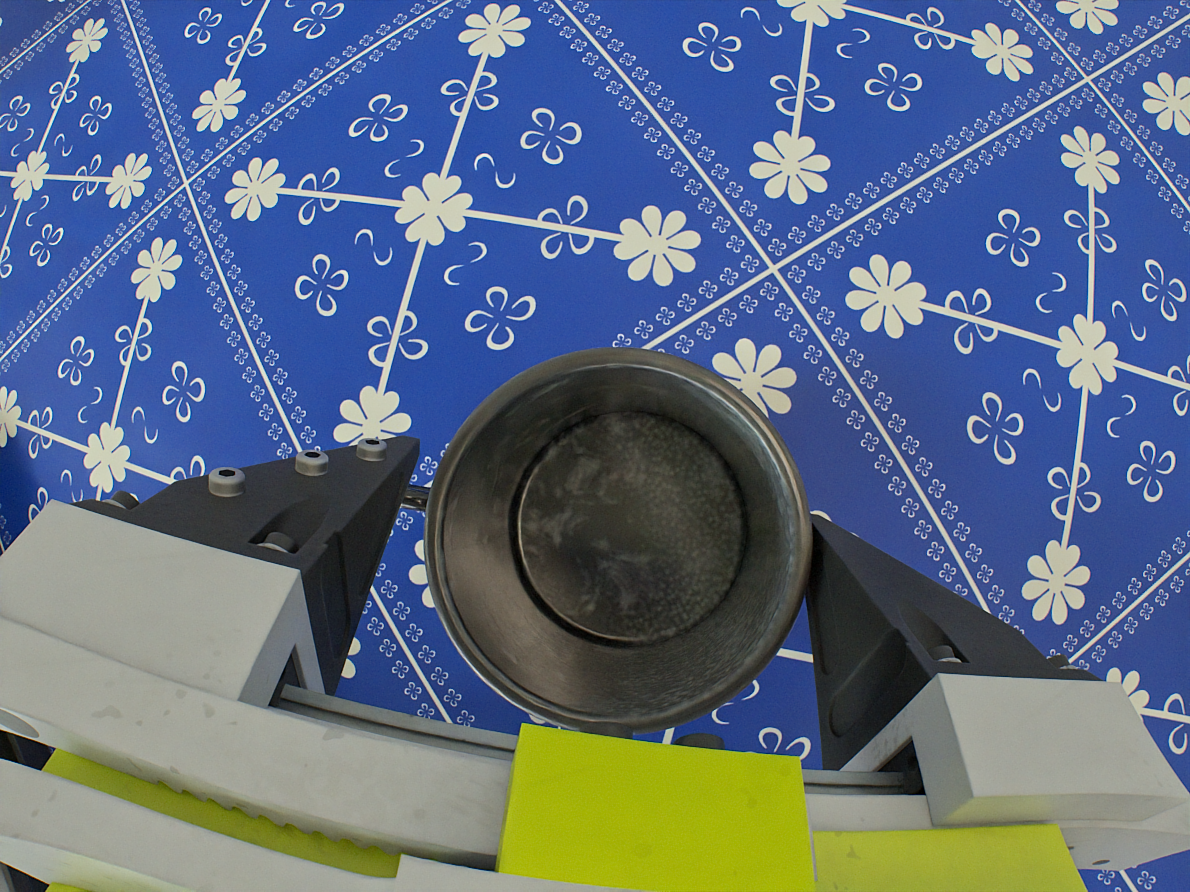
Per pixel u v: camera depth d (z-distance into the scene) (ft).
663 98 0.755
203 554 0.251
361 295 0.771
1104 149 0.682
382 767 0.196
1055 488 0.651
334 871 0.166
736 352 0.711
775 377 0.703
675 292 0.727
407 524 0.733
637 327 0.727
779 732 0.660
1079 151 0.686
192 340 0.795
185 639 0.217
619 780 0.177
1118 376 0.653
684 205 0.737
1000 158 0.698
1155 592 0.618
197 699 0.197
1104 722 0.256
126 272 0.825
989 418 0.670
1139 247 0.664
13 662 0.184
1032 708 0.260
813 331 0.704
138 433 0.792
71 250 0.848
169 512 0.281
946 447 0.673
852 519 0.677
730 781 0.181
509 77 0.783
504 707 0.697
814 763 0.651
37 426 0.820
